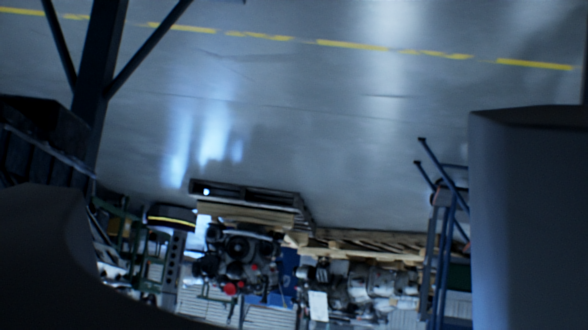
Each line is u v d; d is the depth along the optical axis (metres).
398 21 2.736
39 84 4.340
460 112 3.654
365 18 2.755
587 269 0.083
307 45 3.104
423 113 3.760
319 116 4.098
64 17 3.217
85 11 3.114
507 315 0.100
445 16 2.635
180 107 4.357
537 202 0.088
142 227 9.134
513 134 0.090
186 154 5.636
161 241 9.765
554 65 2.909
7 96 1.898
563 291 0.087
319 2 2.681
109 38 2.345
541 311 0.092
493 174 0.101
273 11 2.820
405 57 3.067
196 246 13.304
